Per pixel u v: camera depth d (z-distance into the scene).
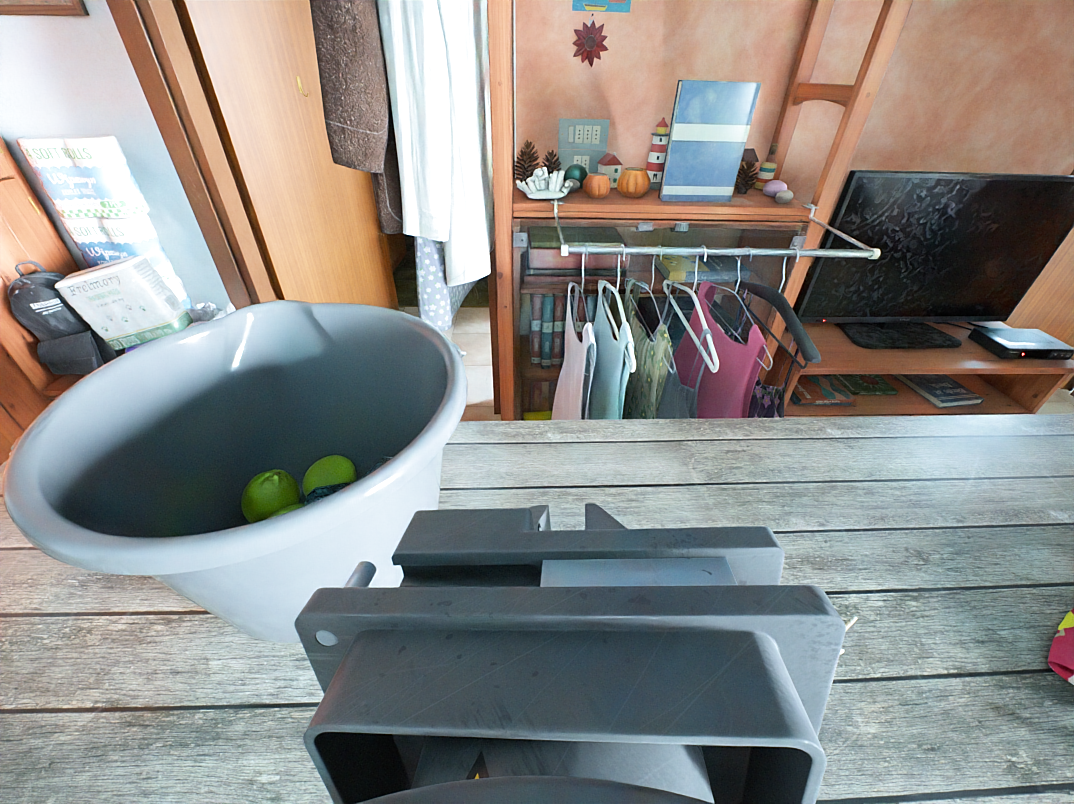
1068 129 1.303
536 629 0.084
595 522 0.145
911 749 0.382
